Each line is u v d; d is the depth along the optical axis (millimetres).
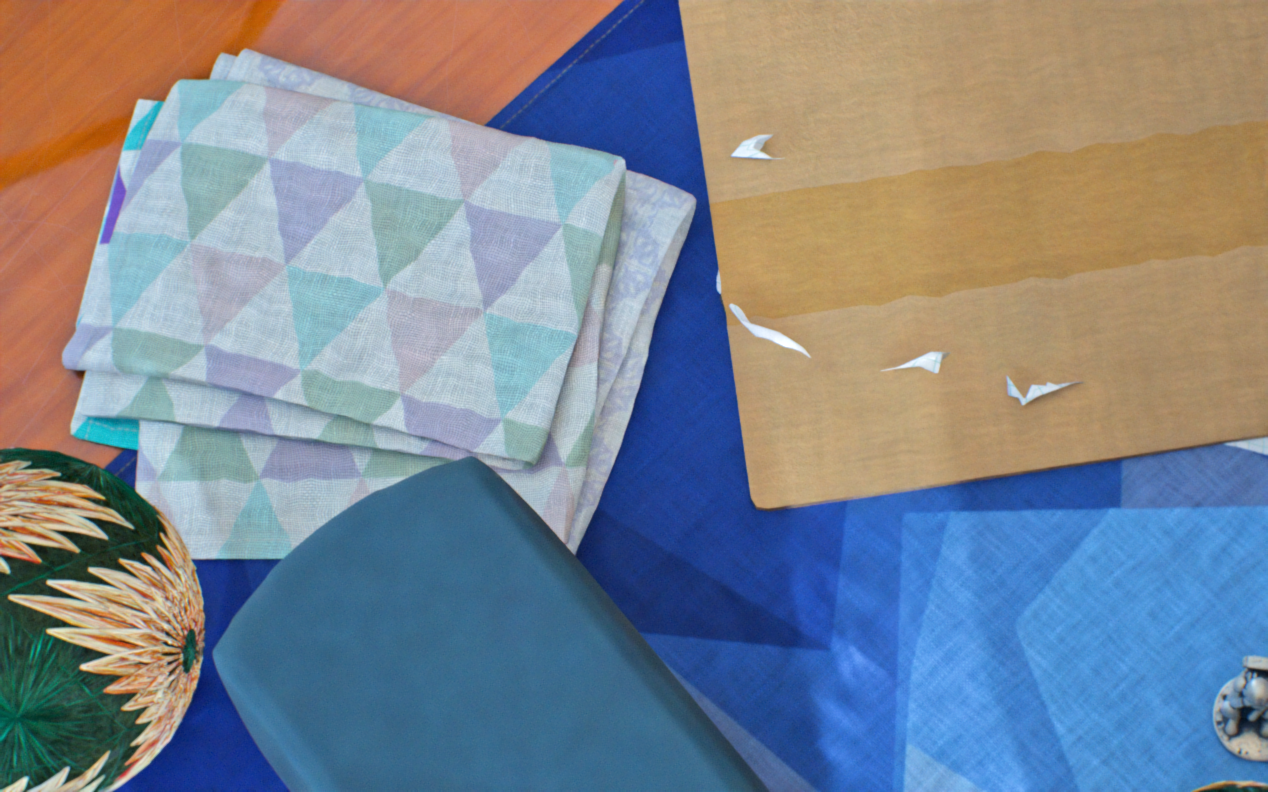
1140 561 1148
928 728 1135
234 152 1214
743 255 1196
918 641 1146
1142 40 1210
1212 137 1195
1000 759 1129
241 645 1041
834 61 1218
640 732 1020
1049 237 1187
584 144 1221
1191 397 1162
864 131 1208
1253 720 1109
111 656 1066
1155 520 1153
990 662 1141
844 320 1184
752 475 1168
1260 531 1148
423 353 1181
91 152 1240
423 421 1171
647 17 1236
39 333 1217
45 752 1069
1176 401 1162
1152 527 1152
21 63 1255
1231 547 1147
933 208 1195
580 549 1168
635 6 1238
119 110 1245
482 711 1027
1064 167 1196
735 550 1163
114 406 1193
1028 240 1188
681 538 1166
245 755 1154
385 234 1197
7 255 1229
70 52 1255
